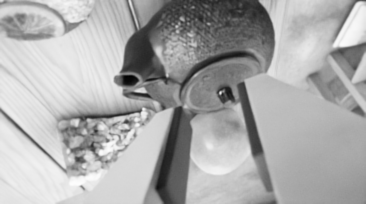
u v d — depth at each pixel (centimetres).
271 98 6.2
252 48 24.9
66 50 29.7
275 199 435.9
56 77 31.9
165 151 6.3
